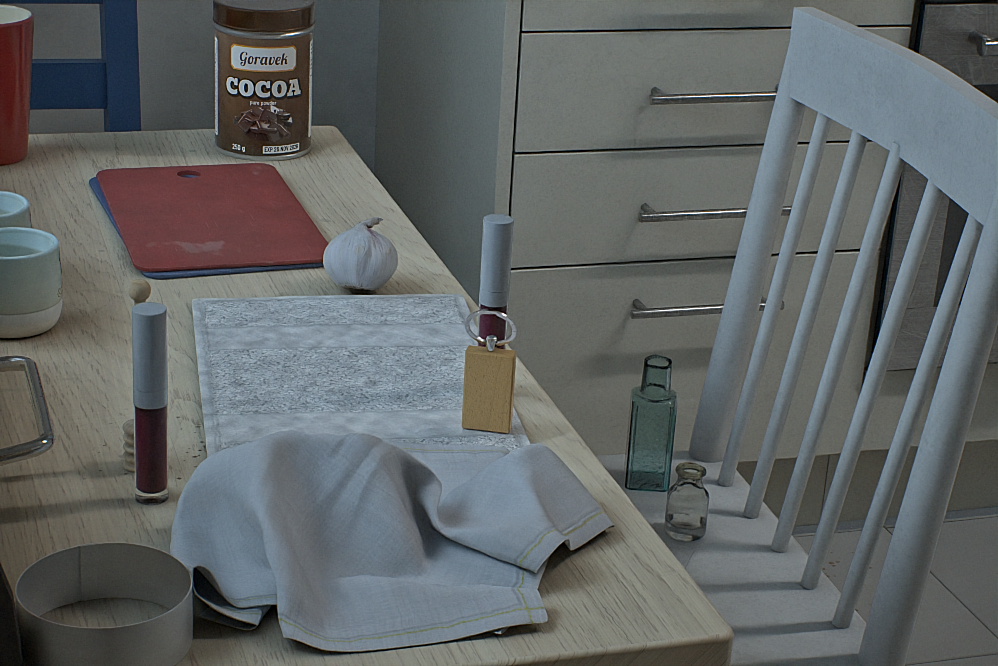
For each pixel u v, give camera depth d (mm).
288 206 1476
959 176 1391
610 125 2246
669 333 2377
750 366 1695
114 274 1341
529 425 1144
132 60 2026
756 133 2307
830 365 1560
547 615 938
